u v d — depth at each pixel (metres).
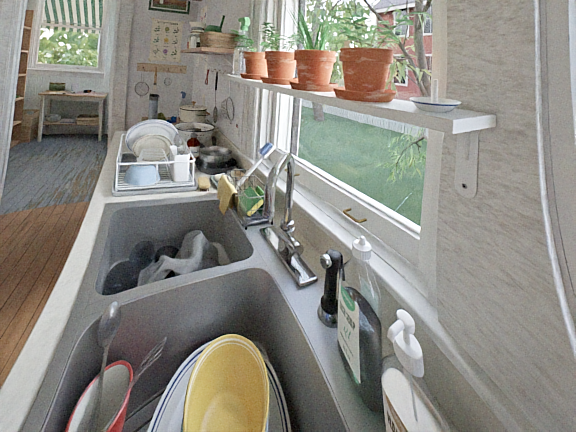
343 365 0.447
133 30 2.512
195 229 0.966
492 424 0.380
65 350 0.457
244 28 1.222
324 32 0.717
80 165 3.119
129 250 0.865
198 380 0.478
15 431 0.396
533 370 0.343
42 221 2.029
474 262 0.385
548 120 0.339
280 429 0.479
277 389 0.518
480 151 0.390
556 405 0.333
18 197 2.333
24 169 2.864
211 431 0.456
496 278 0.364
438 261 0.429
